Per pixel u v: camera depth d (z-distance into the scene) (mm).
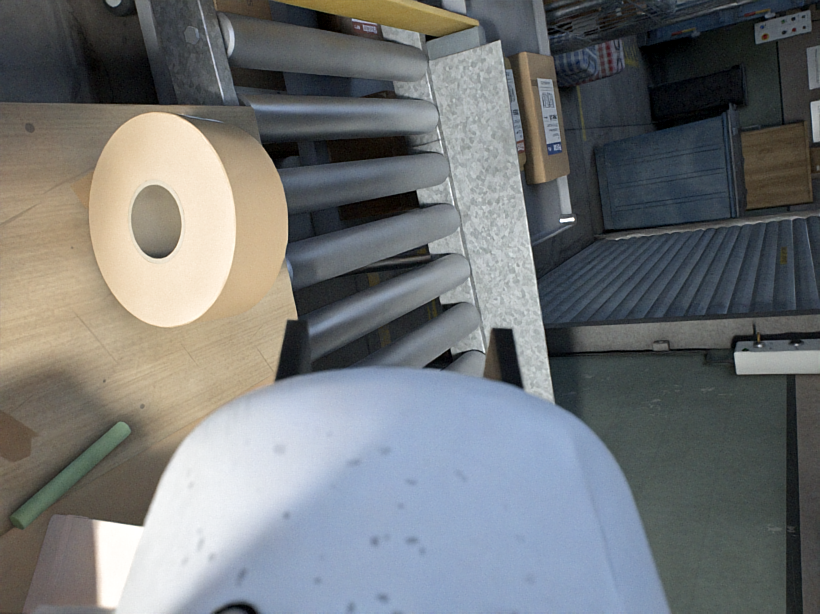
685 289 2967
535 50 1442
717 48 7361
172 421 495
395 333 2500
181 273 406
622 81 6314
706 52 7422
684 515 1315
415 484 80
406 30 992
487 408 92
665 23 2560
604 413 1895
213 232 388
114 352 457
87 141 451
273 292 599
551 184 1474
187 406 508
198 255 397
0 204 398
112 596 360
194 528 82
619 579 79
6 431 392
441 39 991
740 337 2219
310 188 711
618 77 6174
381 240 819
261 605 70
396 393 92
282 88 1581
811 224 4046
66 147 437
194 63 634
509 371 118
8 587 387
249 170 397
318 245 720
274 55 696
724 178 4706
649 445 1644
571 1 2014
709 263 3509
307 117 721
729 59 7331
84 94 1459
